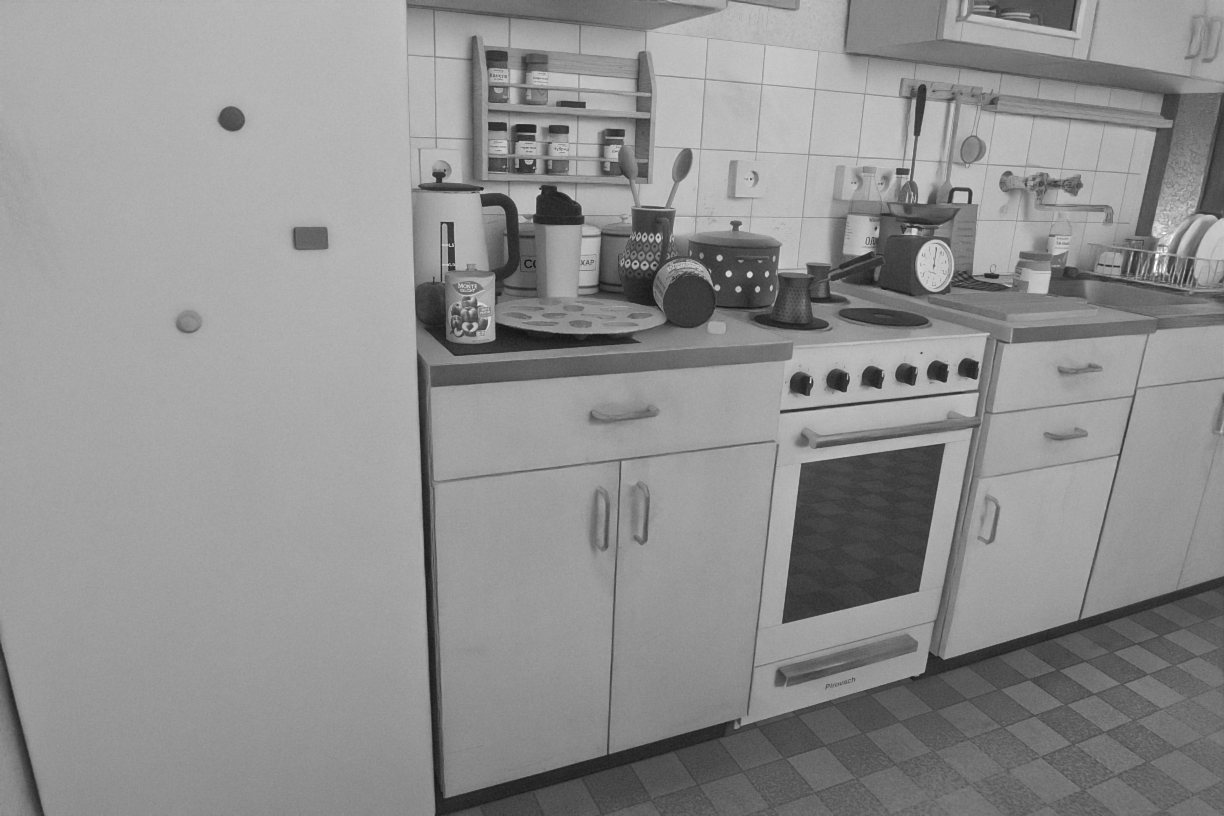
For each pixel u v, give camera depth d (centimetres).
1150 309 182.6
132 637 106.3
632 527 132.6
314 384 106.3
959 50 176.1
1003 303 170.1
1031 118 218.9
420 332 128.3
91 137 88.4
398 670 124.0
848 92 193.3
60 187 88.6
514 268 151.9
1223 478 203.1
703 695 150.5
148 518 102.8
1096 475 180.0
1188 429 189.9
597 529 130.0
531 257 159.7
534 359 115.3
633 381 124.6
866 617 166.9
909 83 197.8
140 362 97.1
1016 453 166.3
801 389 140.1
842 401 147.6
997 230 225.8
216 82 91.7
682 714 149.7
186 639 109.3
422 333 127.6
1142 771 159.3
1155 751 165.1
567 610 132.3
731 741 164.9
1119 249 249.2
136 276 94.3
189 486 103.7
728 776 155.3
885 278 189.9
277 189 97.7
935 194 213.1
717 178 186.0
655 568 137.0
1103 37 179.6
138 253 93.7
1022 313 159.3
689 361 125.9
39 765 106.1
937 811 148.2
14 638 100.3
